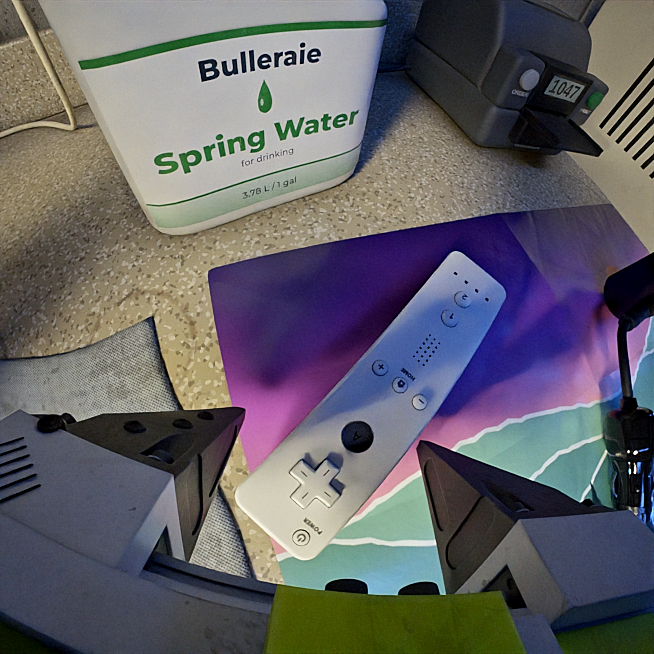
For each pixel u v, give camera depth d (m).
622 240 0.213
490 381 0.141
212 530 0.102
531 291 0.167
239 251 0.163
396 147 0.221
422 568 0.100
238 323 0.143
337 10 0.084
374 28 0.098
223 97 0.098
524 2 0.146
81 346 0.130
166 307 0.144
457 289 0.128
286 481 0.090
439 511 0.082
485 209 0.199
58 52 0.181
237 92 0.099
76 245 0.156
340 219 0.179
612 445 0.115
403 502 0.114
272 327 0.144
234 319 0.144
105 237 0.160
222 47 0.080
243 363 0.135
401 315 0.120
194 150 0.113
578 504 0.057
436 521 0.081
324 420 0.100
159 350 0.135
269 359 0.137
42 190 0.177
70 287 0.144
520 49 0.156
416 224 0.183
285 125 0.125
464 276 0.132
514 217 0.198
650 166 0.225
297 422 0.126
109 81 0.073
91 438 0.050
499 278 0.170
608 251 0.200
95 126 0.217
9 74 0.173
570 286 0.174
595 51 0.228
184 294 0.148
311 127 0.133
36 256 0.150
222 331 0.141
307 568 0.098
